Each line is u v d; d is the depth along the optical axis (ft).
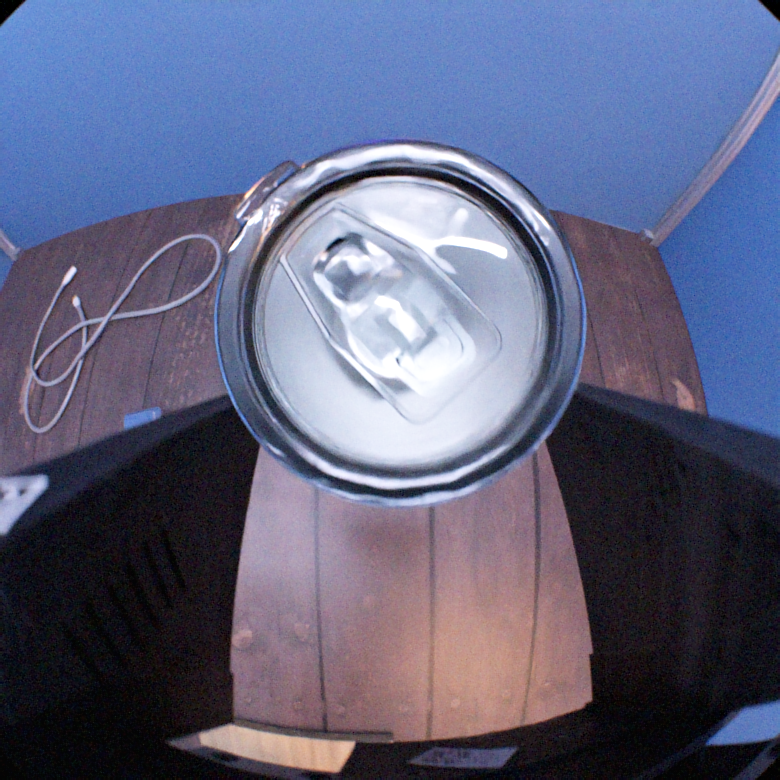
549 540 0.992
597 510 0.206
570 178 1.239
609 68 0.665
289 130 1.067
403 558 0.957
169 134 0.952
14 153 0.591
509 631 0.892
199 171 1.186
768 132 0.437
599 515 0.202
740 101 0.460
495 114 0.992
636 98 0.745
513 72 0.798
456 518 1.003
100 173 1.007
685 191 1.092
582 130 0.979
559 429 0.272
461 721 0.773
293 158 1.207
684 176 1.017
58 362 1.053
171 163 1.101
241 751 0.623
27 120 0.485
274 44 0.689
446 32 0.677
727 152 0.722
